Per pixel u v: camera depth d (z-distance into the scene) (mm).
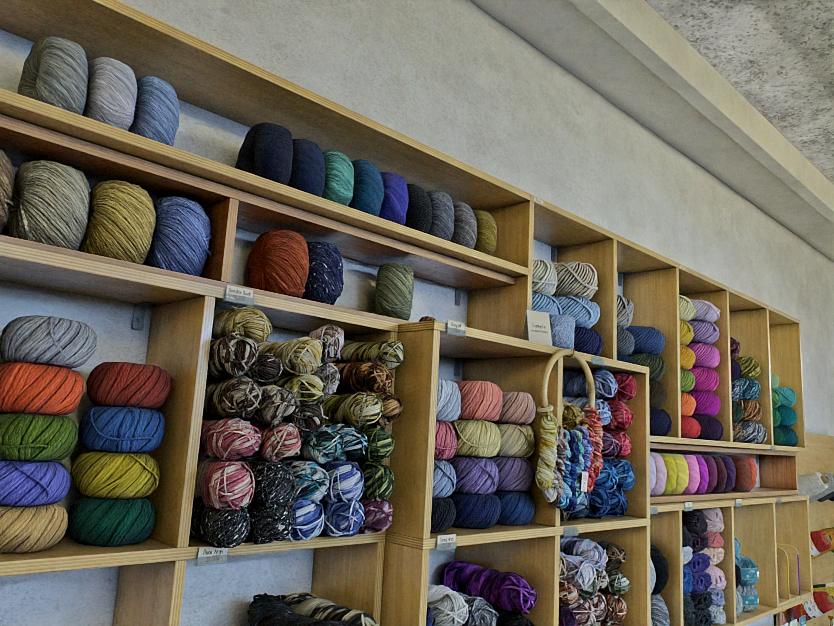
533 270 1796
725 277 3128
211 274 1190
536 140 2151
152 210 1105
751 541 2784
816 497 3359
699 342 2489
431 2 1856
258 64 1445
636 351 2196
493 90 2017
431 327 1320
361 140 1447
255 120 1380
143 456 1044
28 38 1124
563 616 1614
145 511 1031
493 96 2014
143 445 1038
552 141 2215
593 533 1927
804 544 3021
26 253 918
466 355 1712
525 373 1661
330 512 1185
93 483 1003
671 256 2754
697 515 2333
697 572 2312
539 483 1481
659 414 2160
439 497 1345
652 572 2063
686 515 2324
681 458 2338
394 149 1483
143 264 1167
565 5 1973
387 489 1246
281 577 1373
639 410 1889
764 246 3530
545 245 2134
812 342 3952
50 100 989
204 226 1164
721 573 2405
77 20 1065
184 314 1138
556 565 1522
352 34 1641
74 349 974
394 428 1347
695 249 2924
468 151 1910
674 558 2161
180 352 1126
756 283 3401
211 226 1220
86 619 1114
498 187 1674
